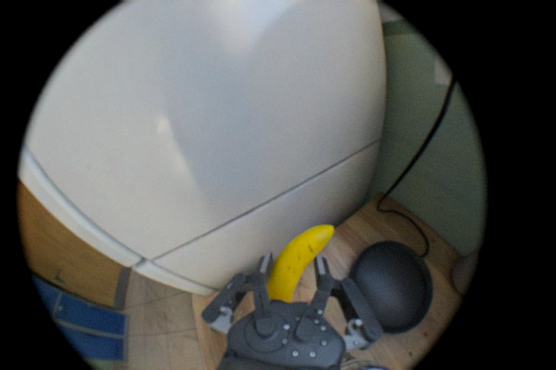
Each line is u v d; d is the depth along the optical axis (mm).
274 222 216
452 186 96
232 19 54
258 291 95
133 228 129
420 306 82
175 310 969
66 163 58
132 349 607
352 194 276
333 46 83
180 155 110
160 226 143
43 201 51
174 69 67
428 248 135
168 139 98
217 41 64
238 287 108
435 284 90
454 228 98
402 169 207
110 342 489
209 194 144
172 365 532
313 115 131
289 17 59
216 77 83
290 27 66
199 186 134
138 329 808
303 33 71
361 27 64
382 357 67
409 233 184
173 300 1059
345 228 271
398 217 222
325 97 121
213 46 66
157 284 1251
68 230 773
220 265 239
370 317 51
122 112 68
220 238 193
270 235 235
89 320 459
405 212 219
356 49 86
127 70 51
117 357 420
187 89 81
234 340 59
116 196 101
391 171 241
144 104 73
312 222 268
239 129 116
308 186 196
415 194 191
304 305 79
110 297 938
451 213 105
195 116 96
